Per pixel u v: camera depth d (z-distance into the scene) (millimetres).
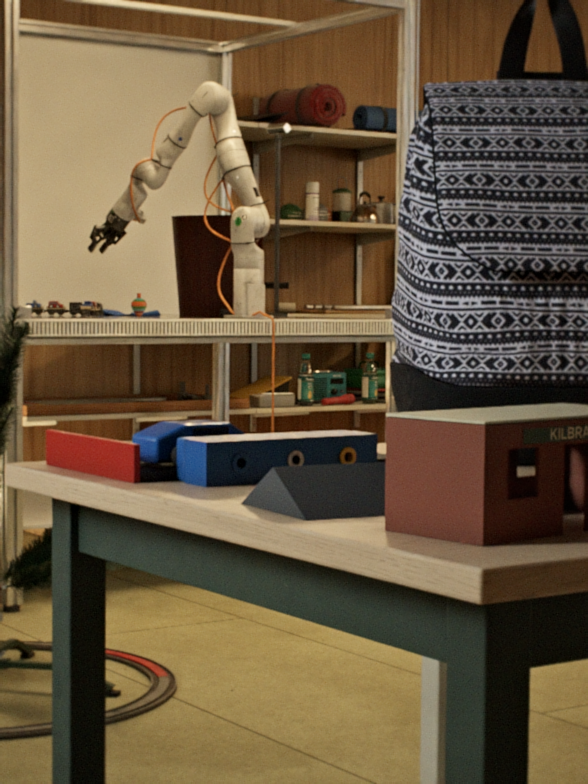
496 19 7665
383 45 7301
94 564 1341
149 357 6709
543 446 956
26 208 5670
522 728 909
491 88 1460
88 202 5803
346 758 3078
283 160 7031
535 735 3253
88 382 6557
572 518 1046
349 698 3542
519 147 1401
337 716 3388
